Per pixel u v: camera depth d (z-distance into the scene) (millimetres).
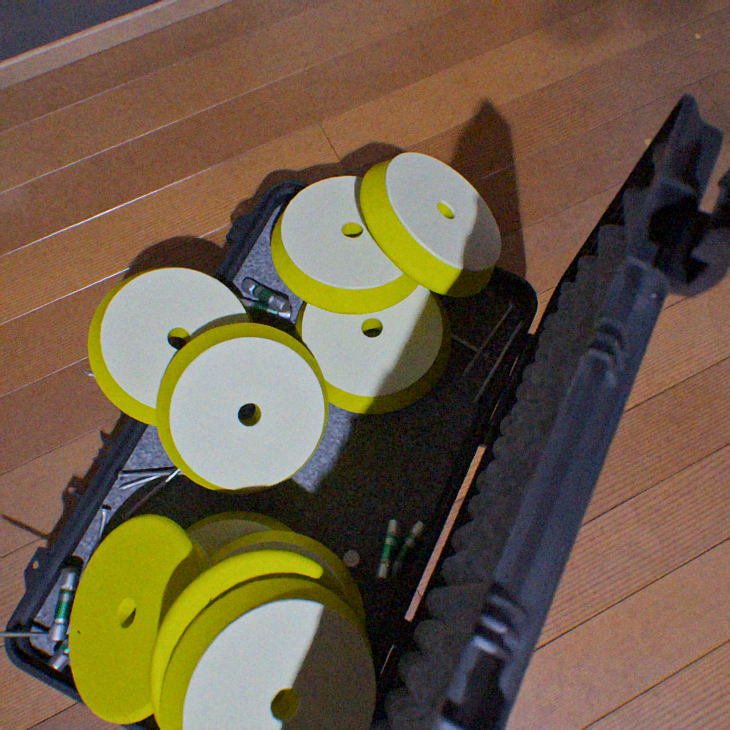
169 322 625
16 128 907
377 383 638
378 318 658
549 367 475
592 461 343
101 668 538
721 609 737
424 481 645
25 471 772
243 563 486
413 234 592
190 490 640
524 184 892
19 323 825
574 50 957
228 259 687
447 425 662
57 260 850
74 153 897
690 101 398
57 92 925
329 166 896
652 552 754
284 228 646
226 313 644
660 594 741
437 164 669
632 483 777
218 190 883
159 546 544
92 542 625
